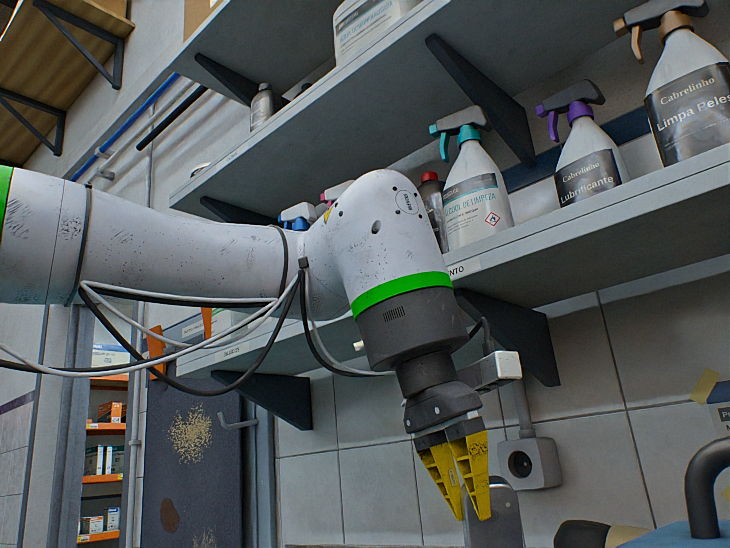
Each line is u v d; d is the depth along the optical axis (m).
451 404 0.464
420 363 0.504
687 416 0.742
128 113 2.301
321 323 0.861
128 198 2.232
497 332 0.776
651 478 0.758
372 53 0.857
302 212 1.065
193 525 1.383
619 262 0.696
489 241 0.679
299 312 0.627
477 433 0.460
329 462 1.180
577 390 0.850
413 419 0.527
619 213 0.576
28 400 2.590
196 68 1.374
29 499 2.349
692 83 0.598
